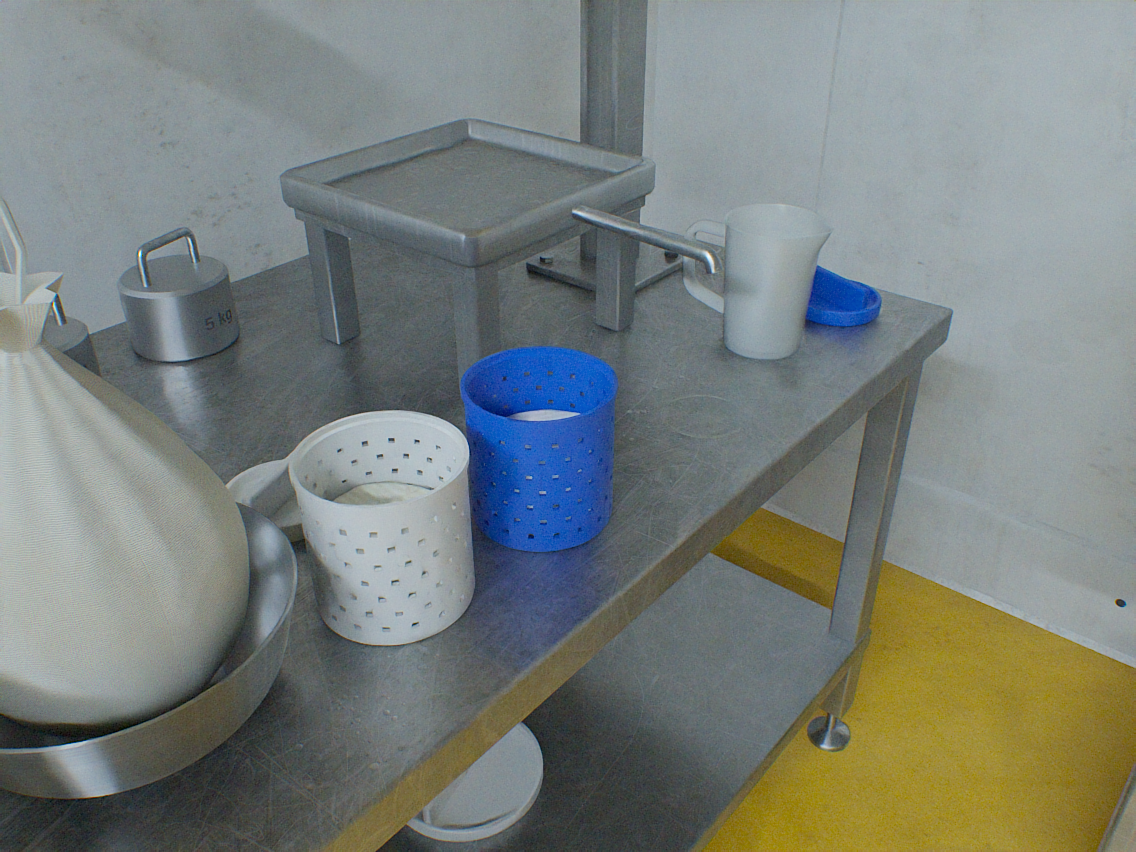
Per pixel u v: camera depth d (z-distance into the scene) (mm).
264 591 627
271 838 522
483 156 1035
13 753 464
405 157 1029
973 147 1386
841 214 1557
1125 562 1477
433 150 1052
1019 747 1392
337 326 994
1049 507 1534
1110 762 1369
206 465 537
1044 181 1345
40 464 461
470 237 793
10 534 458
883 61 1418
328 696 605
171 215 1114
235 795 545
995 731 1417
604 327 1035
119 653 484
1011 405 1505
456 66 1365
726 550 1768
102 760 482
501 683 613
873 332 1021
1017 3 1278
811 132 1533
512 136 1051
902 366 996
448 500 610
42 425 463
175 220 1120
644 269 1140
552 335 1020
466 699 603
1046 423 1482
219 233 1169
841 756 1381
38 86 962
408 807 568
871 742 1402
